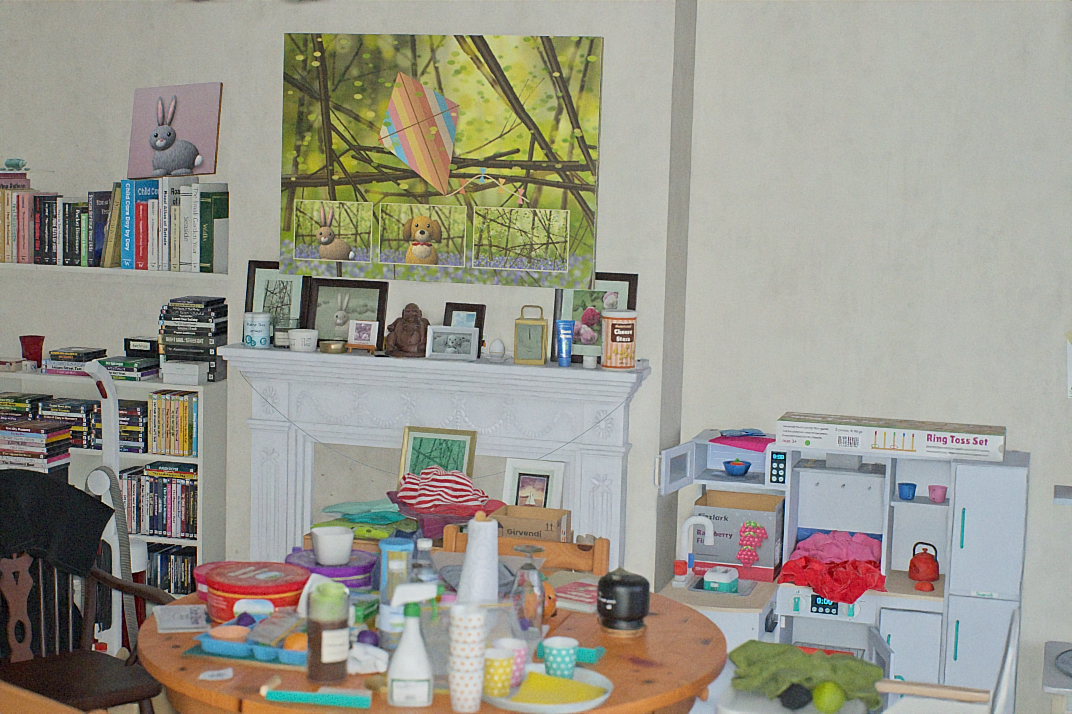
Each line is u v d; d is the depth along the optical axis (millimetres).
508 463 5100
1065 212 5063
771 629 4919
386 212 5252
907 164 5170
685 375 5413
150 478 5646
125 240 5642
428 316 5303
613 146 5098
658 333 5116
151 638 3820
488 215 5167
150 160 5724
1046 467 5148
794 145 5254
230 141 5422
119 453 5659
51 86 5904
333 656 3516
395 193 5239
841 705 3474
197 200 5560
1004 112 5082
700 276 5370
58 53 5884
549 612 4030
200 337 5654
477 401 5221
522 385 5083
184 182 5693
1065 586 5166
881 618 5007
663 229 5082
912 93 5146
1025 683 5225
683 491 5451
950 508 4937
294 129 5309
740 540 5085
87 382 5660
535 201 5125
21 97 5938
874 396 5263
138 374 5616
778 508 5080
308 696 3397
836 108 5210
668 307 5159
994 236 5123
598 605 3954
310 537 4941
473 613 3419
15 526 4642
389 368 5163
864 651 4983
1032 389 5137
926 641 4979
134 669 4662
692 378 5408
